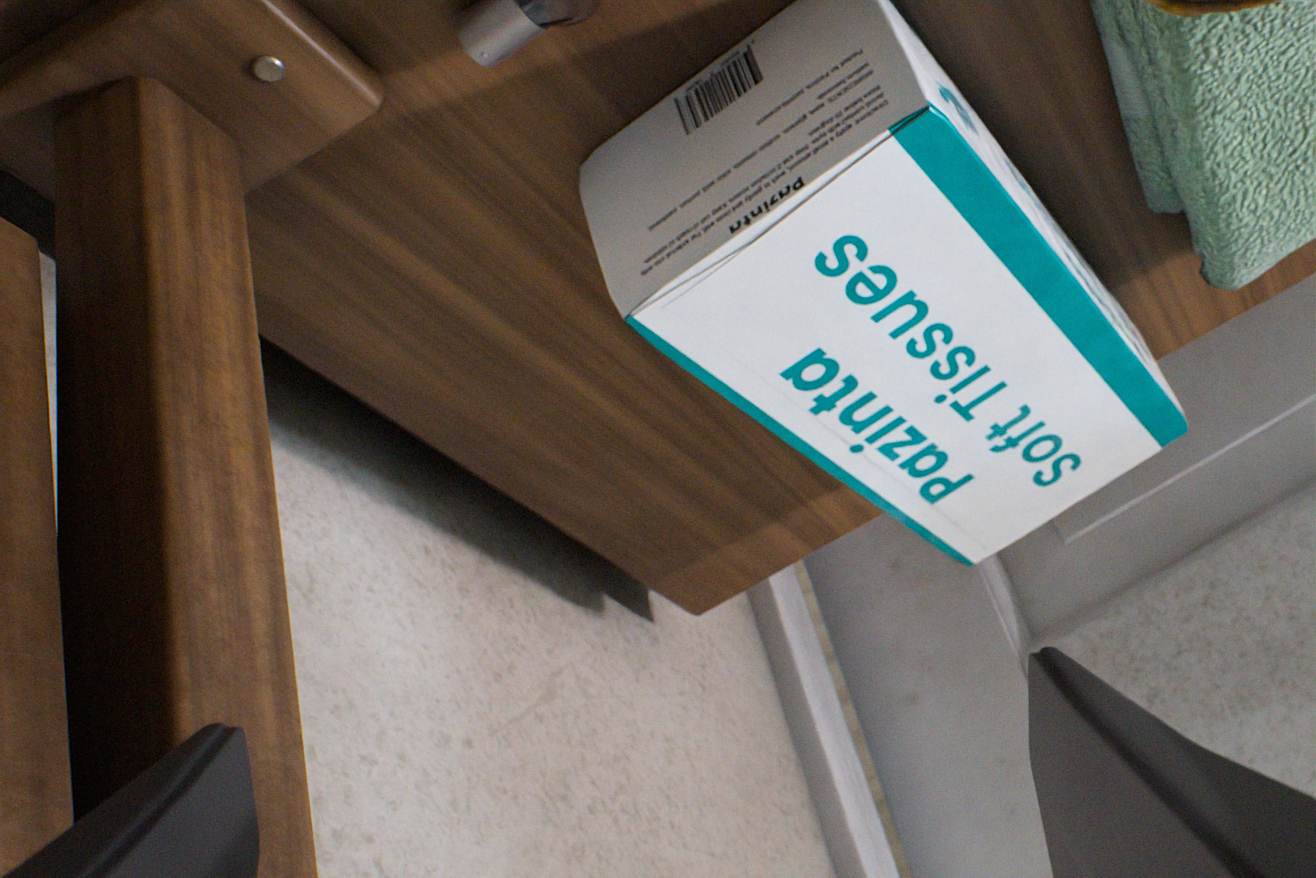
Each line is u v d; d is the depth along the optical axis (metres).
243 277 0.355
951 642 0.879
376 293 0.464
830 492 0.648
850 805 0.775
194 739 0.114
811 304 0.442
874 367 0.478
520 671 0.553
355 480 0.512
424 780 0.460
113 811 0.101
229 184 0.371
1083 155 0.538
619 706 0.616
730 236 0.410
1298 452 0.854
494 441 0.539
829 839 0.761
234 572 0.295
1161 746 0.112
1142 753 0.110
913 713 0.869
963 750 0.847
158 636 0.272
